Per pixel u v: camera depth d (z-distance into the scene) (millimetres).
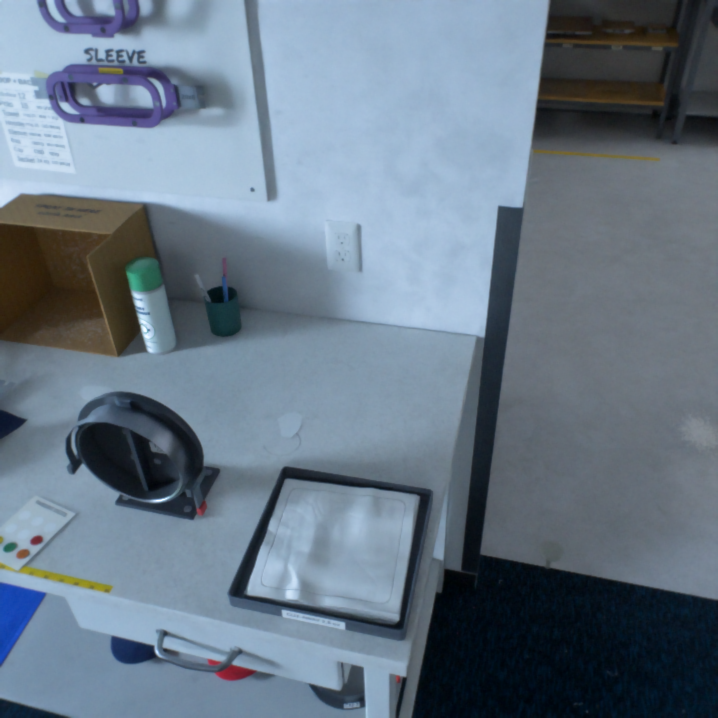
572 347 2914
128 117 1294
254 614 983
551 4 4753
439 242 1379
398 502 1107
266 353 1459
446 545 1946
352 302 1522
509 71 1155
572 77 4997
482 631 1922
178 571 1043
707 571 2050
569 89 4746
